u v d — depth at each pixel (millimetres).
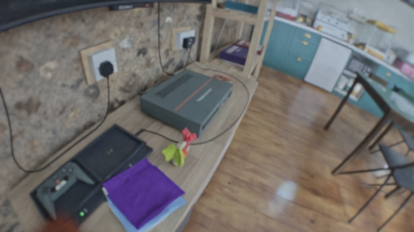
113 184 367
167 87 640
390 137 1548
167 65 881
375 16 1575
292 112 1722
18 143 332
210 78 734
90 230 287
